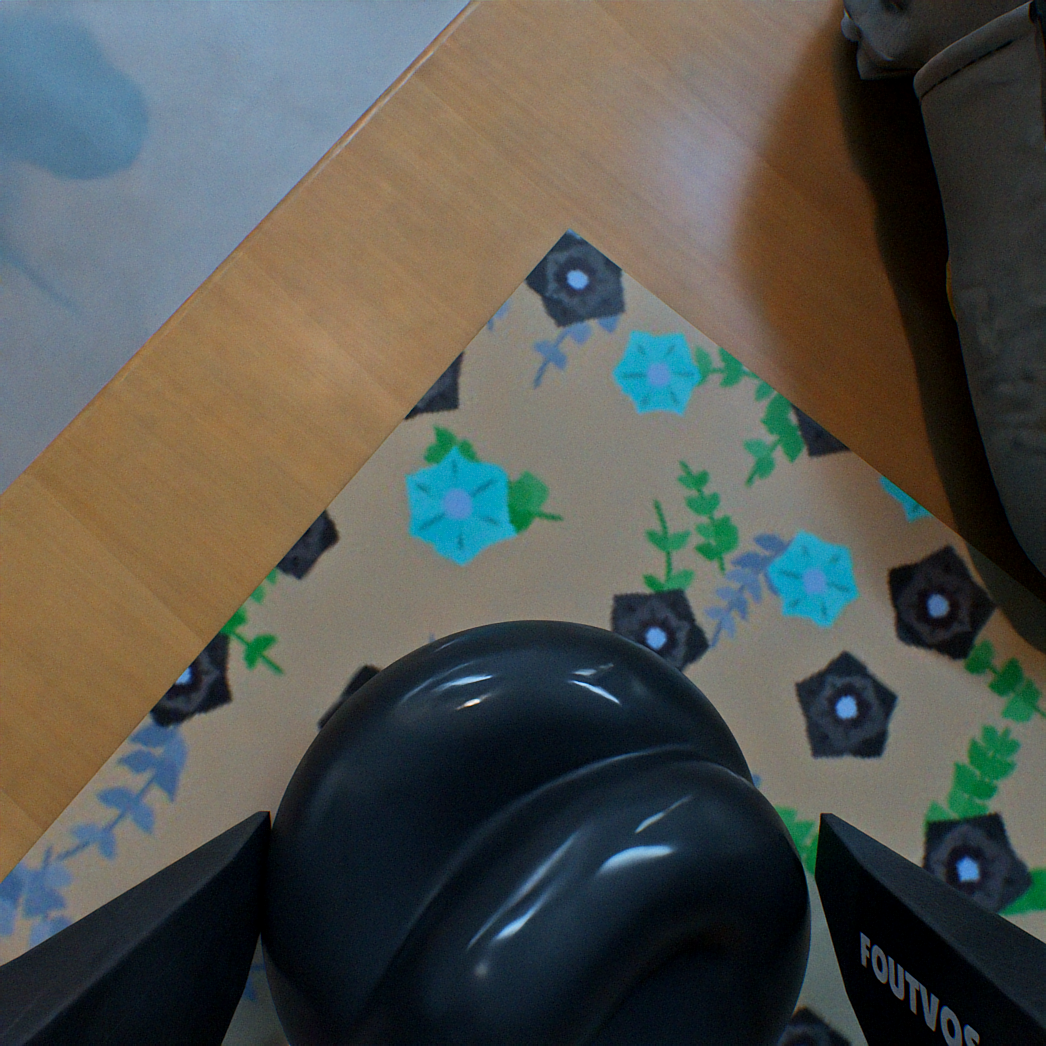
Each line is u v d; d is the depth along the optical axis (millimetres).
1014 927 89
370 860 109
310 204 147
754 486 145
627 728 114
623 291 148
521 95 153
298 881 109
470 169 150
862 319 152
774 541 144
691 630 141
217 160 472
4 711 131
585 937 98
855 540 145
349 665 136
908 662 143
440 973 96
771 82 157
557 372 145
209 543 137
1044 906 139
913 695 142
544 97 153
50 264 457
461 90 152
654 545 142
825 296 152
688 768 112
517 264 148
